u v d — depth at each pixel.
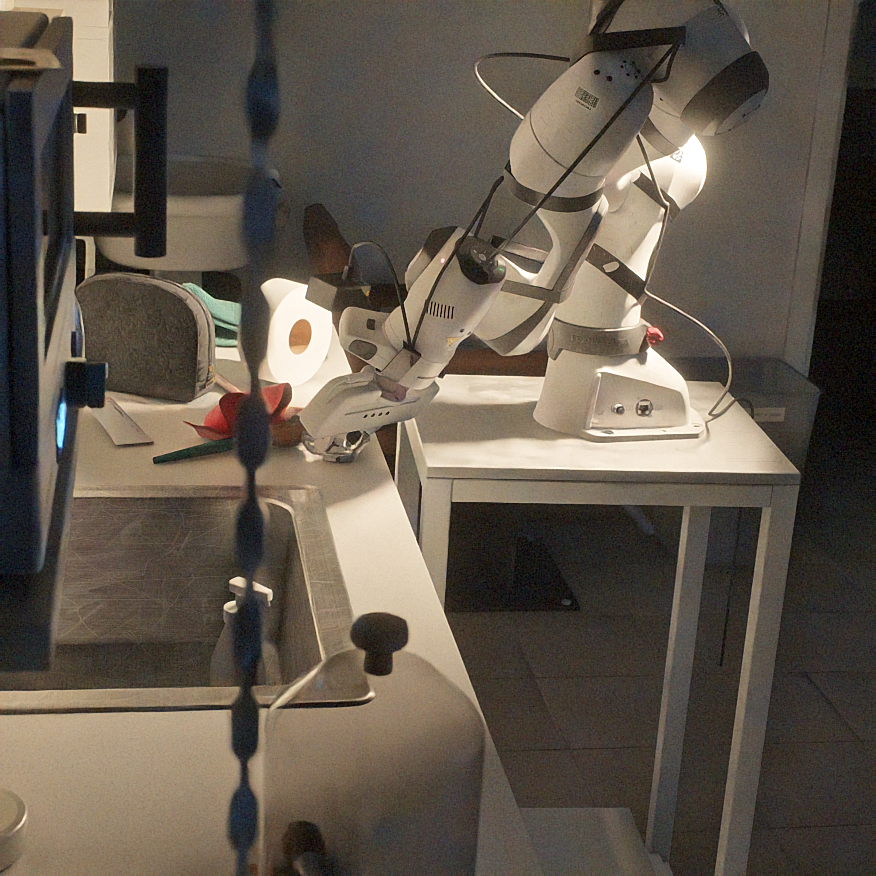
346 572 1.724
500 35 3.960
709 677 3.556
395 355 1.927
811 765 3.223
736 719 2.185
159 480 1.946
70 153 1.077
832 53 4.088
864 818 3.049
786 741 3.308
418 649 1.564
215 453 2.028
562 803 3.036
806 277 4.271
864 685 3.564
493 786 1.337
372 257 4.088
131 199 3.331
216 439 2.065
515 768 3.145
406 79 3.959
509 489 2.021
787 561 2.090
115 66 3.087
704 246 4.215
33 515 0.806
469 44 3.956
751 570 4.131
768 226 4.224
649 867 2.405
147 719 1.407
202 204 3.342
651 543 4.260
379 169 4.019
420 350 1.919
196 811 1.276
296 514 1.863
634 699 3.440
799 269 4.261
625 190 2.056
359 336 1.923
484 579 3.862
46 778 1.308
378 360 1.936
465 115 4.010
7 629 0.780
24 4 2.476
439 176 4.048
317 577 1.702
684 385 2.164
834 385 5.734
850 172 6.329
